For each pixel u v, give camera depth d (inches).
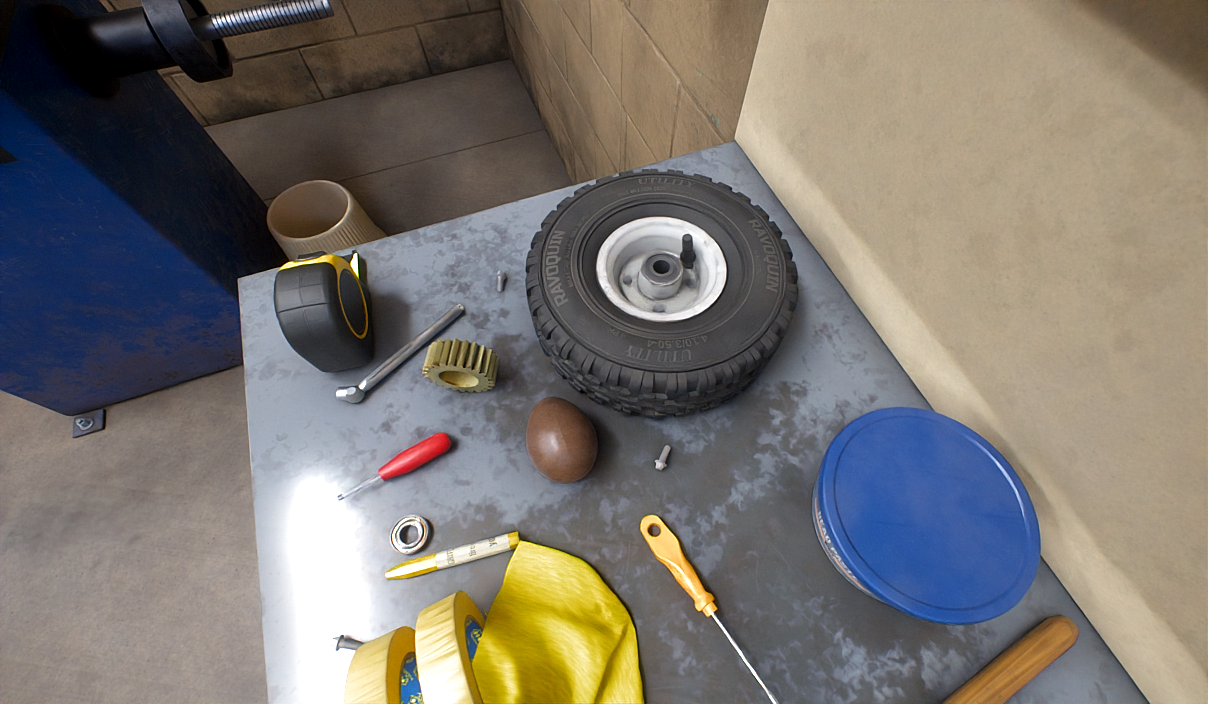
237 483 51.12
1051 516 16.24
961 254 16.18
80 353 47.40
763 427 19.20
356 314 19.30
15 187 34.40
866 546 14.94
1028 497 15.63
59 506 49.80
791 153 22.47
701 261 19.84
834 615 16.27
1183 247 11.03
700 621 16.13
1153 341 12.11
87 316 44.50
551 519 17.51
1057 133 12.56
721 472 18.37
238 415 54.47
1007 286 15.08
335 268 18.18
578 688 14.53
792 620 16.18
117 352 48.91
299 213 59.59
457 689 11.38
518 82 81.41
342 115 77.07
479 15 76.92
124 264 41.85
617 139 46.76
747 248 19.08
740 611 16.28
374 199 69.23
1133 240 11.82
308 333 17.49
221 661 44.00
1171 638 13.98
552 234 19.26
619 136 45.99
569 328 17.37
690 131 32.74
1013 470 16.02
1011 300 15.11
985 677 14.91
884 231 18.88
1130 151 11.34
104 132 38.02
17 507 49.70
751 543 17.25
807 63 19.75
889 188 18.01
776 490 18.10
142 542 48.39
